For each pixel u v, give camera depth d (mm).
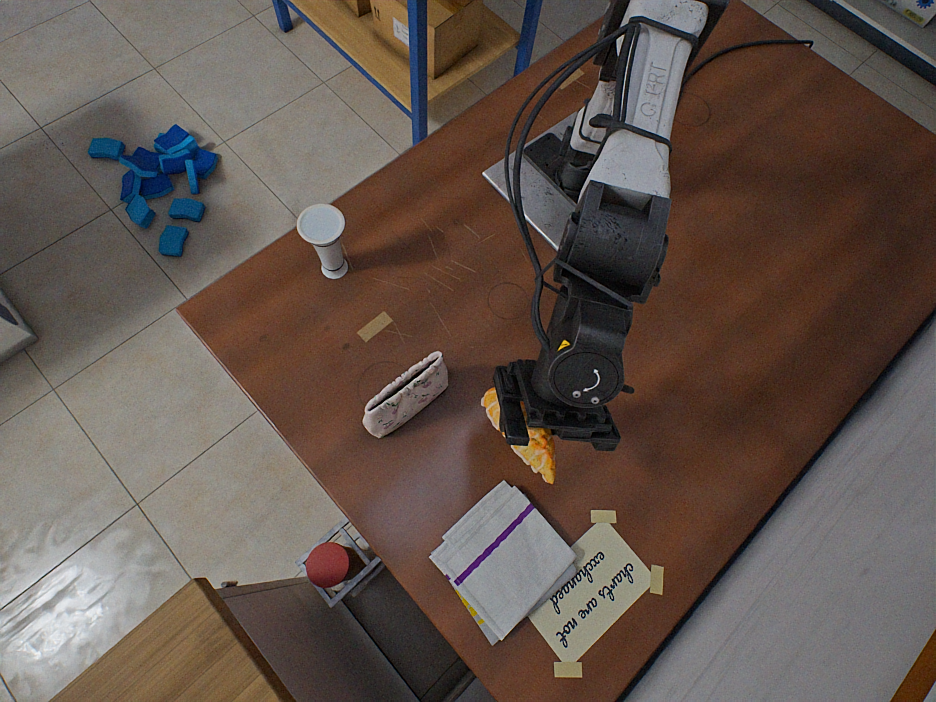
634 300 461
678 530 749
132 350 1720
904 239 945
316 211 756
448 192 924
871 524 577
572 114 990
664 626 705
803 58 1087
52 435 1614
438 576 709
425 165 941
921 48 2277
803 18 2447
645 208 449
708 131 1006
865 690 414
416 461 760
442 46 1837
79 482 1572
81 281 1793
